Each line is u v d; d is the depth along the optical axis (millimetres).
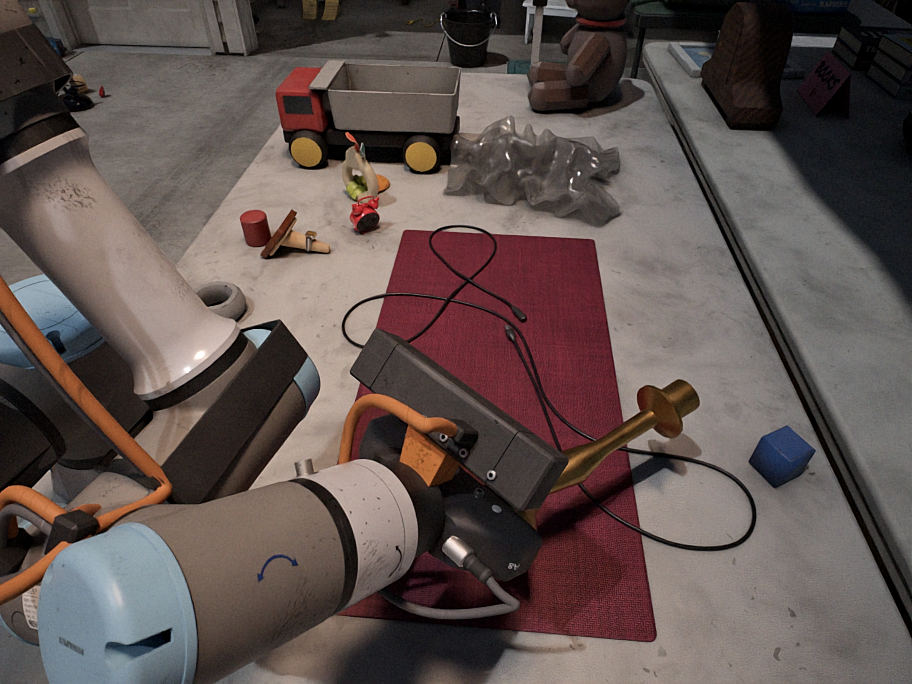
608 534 510
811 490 547
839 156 1072
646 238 862
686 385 490
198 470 287
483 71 3599
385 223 886
